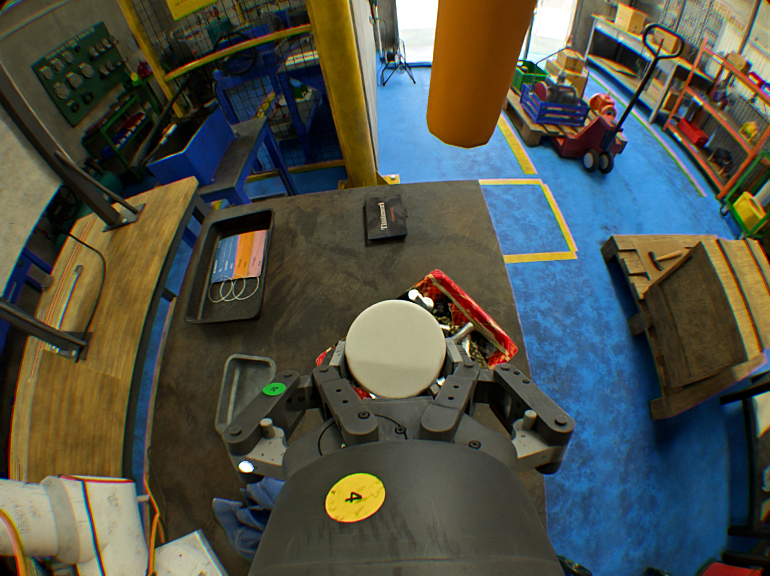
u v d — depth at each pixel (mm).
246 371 445
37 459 161
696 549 470
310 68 1187
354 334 165
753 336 473
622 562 607
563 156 1775
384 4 2623
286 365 447
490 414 382
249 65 1245
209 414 411
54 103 1169
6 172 239
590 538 722
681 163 1783
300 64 1165
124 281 502
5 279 267
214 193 1047
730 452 673
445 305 471
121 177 2221
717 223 1410
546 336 1205
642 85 998
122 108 1829
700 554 438
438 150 1904
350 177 1533
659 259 1144
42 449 178
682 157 1833
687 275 785
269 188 1876
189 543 279
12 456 259
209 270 556
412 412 108
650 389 992
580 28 2560
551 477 903
